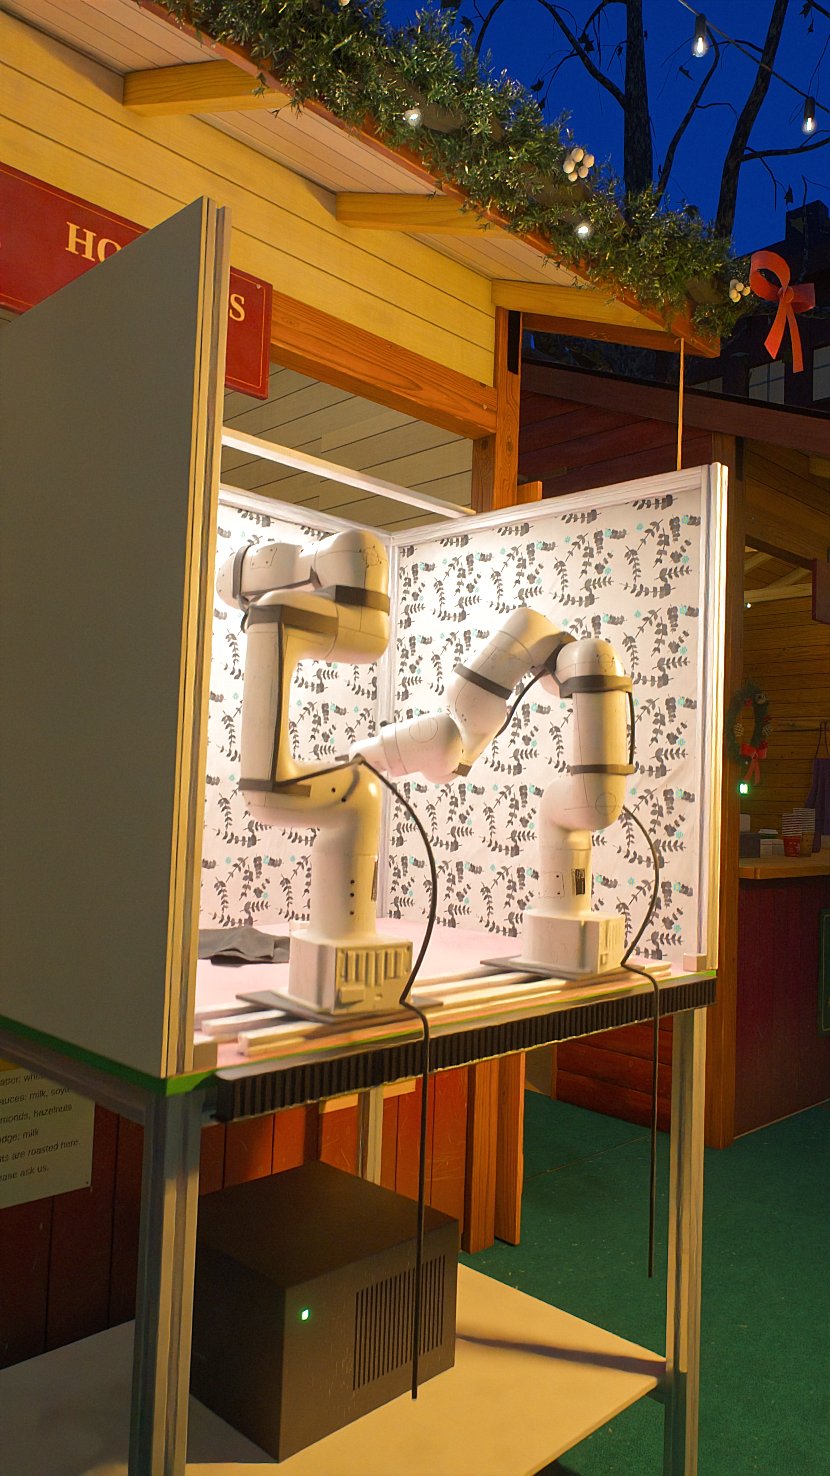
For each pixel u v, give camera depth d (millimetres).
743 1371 2125
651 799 1831
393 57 1512
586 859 1544
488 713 1524
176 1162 990
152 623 1027
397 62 1557
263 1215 1682
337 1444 1473
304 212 2316
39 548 1212
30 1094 1852
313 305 2330
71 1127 1905
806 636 6953
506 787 2063
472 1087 2649
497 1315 1856
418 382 2534
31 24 1882
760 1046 3759
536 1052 4719
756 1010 3742
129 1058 1006
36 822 1174
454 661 2183
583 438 4094
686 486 1795
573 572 1981
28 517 1238
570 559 1988
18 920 1189
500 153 1694
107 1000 1042
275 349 2259
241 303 2143
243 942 1661
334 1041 1135
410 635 2280
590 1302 2393
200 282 1009
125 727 1051
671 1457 1673
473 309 2703
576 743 1456
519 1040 1302
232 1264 1526
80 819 1103
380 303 2473
